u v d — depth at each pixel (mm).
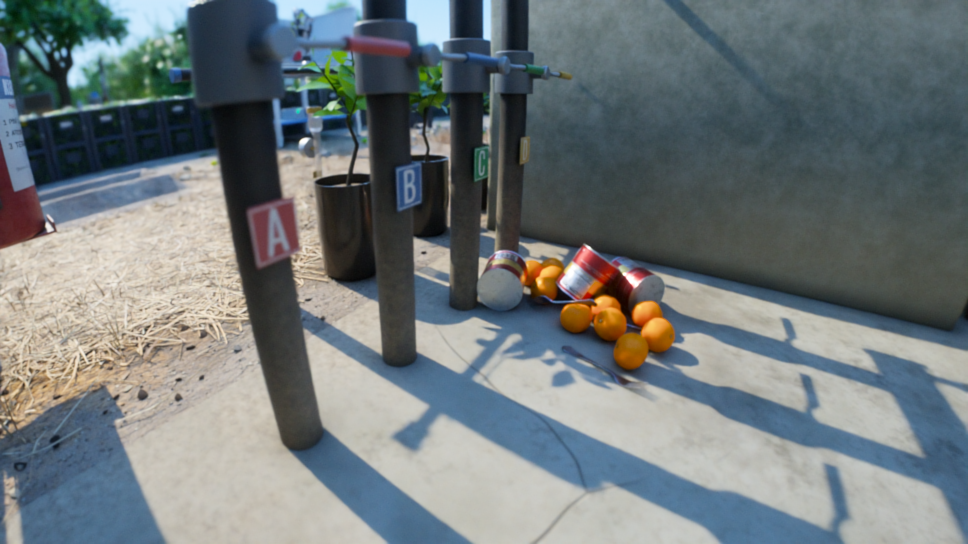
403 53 386
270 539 364
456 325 756
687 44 765
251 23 296
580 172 1027
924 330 573
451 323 763
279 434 507
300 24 3752
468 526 379
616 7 828
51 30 7524
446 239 1198
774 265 788
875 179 600
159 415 529
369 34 448
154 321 781
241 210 359
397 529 379
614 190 986
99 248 1204
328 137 4380
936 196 525
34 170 2725
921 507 275
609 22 851
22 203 555
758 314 714
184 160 3347
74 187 1986
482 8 605
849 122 605
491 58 536
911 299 599
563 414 524
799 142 683
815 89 630
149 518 371
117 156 3293
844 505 313
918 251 571
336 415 543
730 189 808
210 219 1479
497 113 1116
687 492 381
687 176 862
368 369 640
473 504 404
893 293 623
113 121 3181
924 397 419
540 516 383
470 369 631
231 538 361
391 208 541
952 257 525
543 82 1005
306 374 457
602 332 664
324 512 398
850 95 589
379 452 480
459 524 382
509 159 864
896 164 565
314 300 865
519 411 537
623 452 451
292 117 4074
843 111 607
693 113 809
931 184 527
